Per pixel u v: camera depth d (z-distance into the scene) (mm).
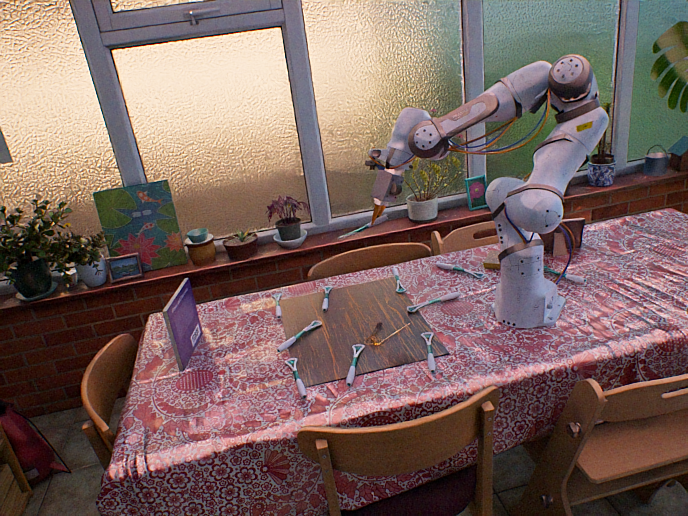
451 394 1278
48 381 2620
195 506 1236
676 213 2065
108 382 1574
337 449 1174
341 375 1388
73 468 2302
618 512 1785
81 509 2087
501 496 1897
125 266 2516
